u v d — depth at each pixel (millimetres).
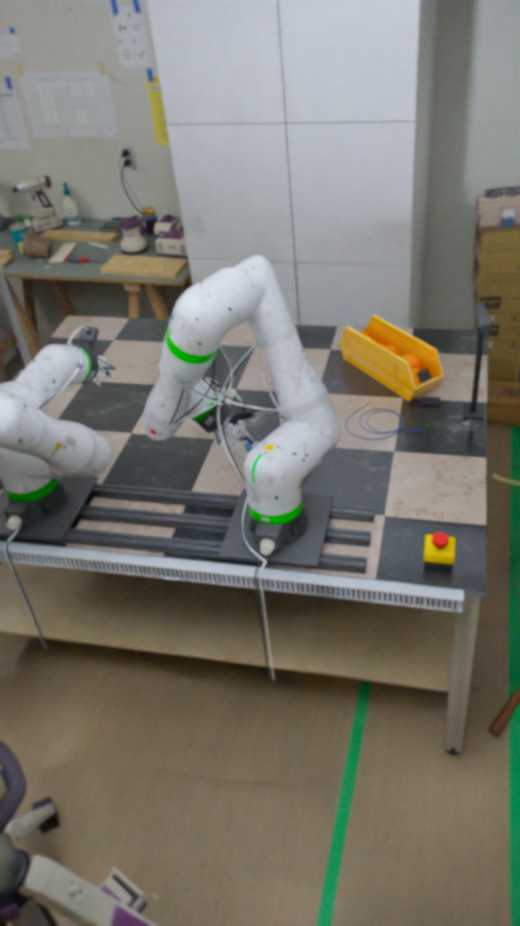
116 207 3679
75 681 2586
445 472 2153
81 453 1847
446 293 3523
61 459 1806
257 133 2657
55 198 3734
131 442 2386
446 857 2057
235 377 2624
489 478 3191
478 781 2207
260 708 2445
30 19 3249
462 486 2102
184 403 1959
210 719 2430
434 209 3302
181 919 1996
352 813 2166
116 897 1838
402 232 2741
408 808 2164
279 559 1898
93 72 3313
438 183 3232
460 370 2540
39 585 2614
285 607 2447
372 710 2407
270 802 2209
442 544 1834
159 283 3173
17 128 3560
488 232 3102
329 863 2069
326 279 2928
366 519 2019
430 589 1836
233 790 2246
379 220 2736
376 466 2197
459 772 2232
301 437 1872
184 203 2885
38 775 2337
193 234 2954
